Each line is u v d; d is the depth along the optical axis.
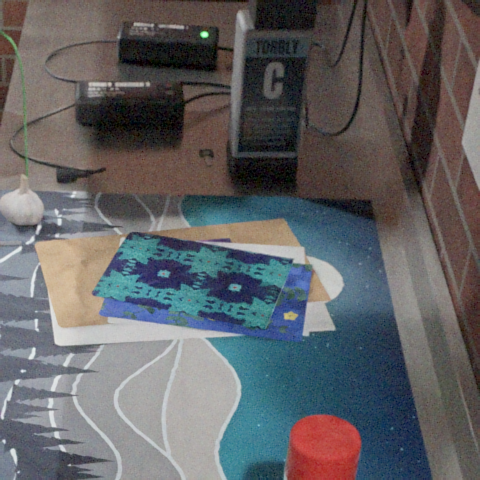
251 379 1.474
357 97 1.884
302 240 1.709
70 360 1.498
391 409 1.434
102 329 1.545
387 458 1.370
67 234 1.715
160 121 1.953
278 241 1.701
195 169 1.859
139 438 1.391
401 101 1.849
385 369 1.491
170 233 1.716
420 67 1.726
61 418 1.416
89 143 1.918
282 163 1.824
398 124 1.844
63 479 1.339
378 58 2.019
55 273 1.636
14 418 1.416
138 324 1.551
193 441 1.388
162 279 1.623
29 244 1.695
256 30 1.696
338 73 2.115
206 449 1.378
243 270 1.640
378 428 1.408
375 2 2.092
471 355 1.409
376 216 1.760
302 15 1.682
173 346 1.522
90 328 1.546
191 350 1.516
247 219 1.750
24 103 1.645
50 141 1.921
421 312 1.570
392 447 1.384
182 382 1.468
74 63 2.136
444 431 1.406
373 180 1.838
